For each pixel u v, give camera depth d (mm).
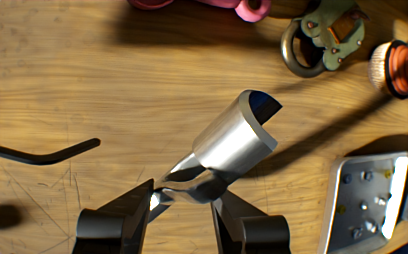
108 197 272
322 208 344
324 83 321
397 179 371
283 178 322
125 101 265
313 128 324
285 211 329
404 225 414
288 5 297
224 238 175
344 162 317
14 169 244
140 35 261
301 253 346
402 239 421
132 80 265
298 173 326
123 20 255
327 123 329
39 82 242
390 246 409
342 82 329
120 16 254
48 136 250
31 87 240
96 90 257
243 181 308
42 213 255
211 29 278
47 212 257
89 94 256
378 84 330
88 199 267
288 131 316
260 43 294
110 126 264
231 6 262
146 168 278
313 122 323
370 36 335
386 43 345
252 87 297
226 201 173
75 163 259
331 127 332
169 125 279
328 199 334
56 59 243
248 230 134
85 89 254
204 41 278
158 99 273
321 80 320
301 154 324
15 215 248
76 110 254
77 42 247
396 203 369
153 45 266
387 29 344
